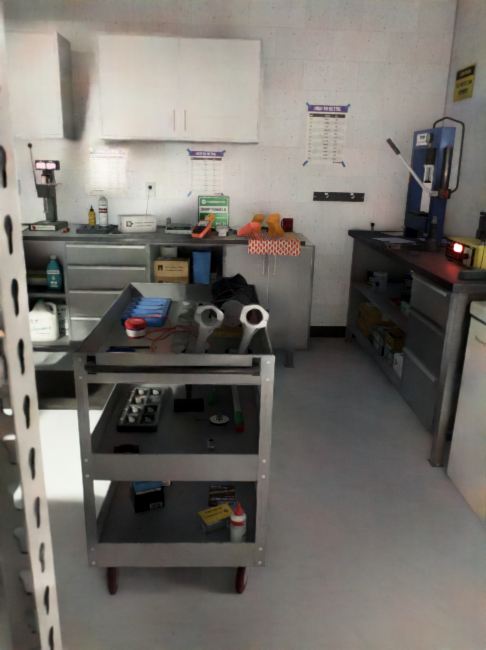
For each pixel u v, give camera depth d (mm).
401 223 4147
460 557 1918
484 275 2321
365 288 3920
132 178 3981
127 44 3428
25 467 336
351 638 1574
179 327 1884
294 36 3740
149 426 1804
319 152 3971
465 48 3573
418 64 3819
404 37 3765
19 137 3701
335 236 4159
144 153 3933
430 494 2292
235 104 3556
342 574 1826
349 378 3547
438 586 1781
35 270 3963
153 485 1887
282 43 3750
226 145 3937
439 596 1738
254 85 3526
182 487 2035
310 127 3917
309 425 2885
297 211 4094
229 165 3978
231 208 4070
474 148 3435
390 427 2884
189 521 1841
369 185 4055
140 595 1714
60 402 3054
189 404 1952
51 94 3499
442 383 2422
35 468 355
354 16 3715
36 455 357
